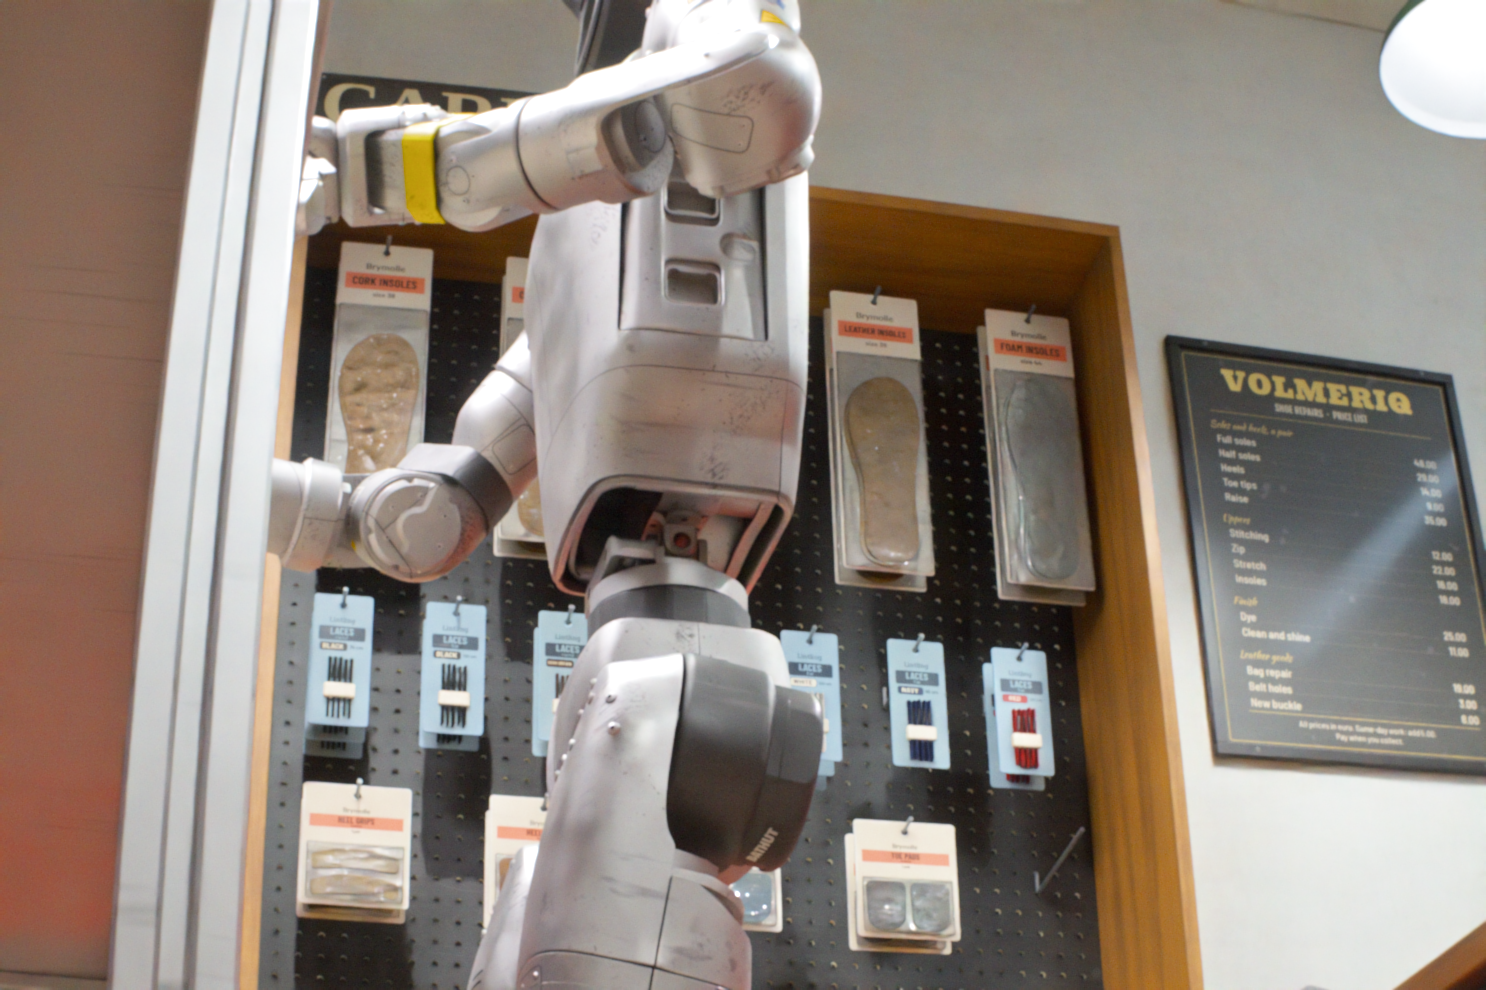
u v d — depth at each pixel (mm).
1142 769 2784
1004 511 2942
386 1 3279
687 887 1096
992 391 3012
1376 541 3239
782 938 2791
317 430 2939
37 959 1741
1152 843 2736
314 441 2931
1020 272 3081
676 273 1324
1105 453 2975
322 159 1211
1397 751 3104
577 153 1165
